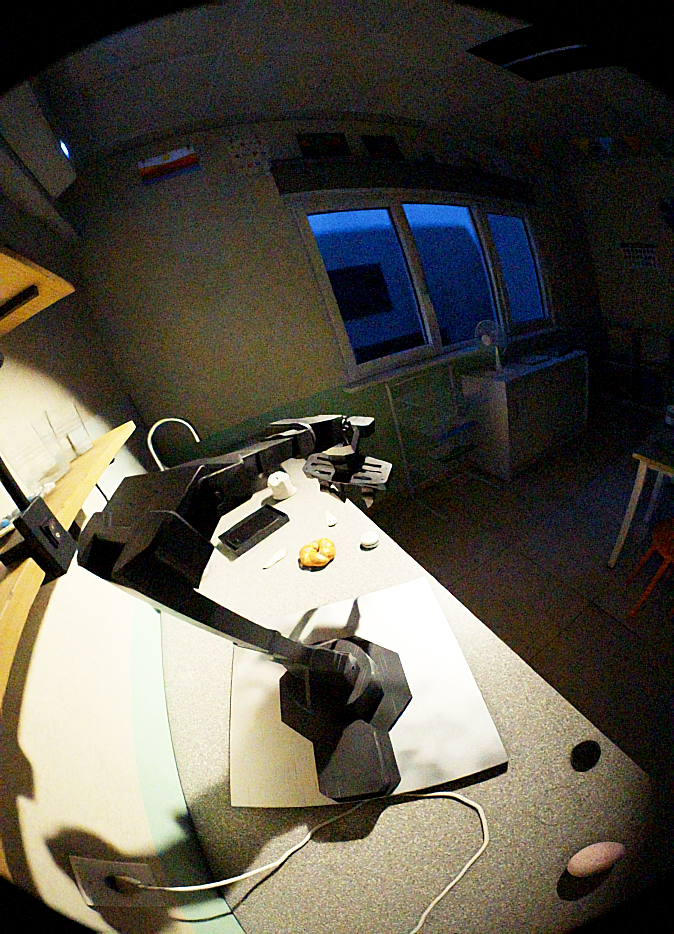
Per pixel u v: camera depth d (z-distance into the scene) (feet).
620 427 7.552
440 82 1.836
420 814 0.797
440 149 4.070
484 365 7.064
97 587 1.693
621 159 2.893
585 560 4.581
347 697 1.185
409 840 0.683
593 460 6.750
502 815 0.667
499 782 0.826
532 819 0.588
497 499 6.740
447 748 1.033
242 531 2.978
